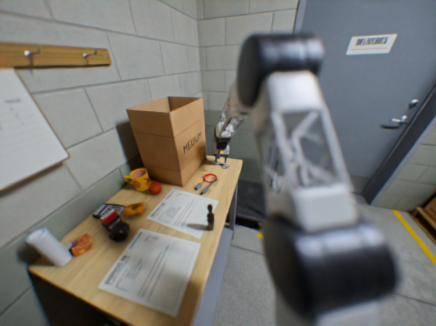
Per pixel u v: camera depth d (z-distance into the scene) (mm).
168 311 443
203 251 584
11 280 526
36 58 496
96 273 532
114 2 718
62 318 699
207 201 791
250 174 2170
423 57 1256
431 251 1411
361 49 1338
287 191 237
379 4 1188
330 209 220
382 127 1573
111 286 498
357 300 189
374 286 189
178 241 617
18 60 461
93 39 658
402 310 1089
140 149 848
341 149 1797
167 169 852
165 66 1123
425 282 1220
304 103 253
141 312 445
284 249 218
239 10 1326
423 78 1315
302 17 1226
